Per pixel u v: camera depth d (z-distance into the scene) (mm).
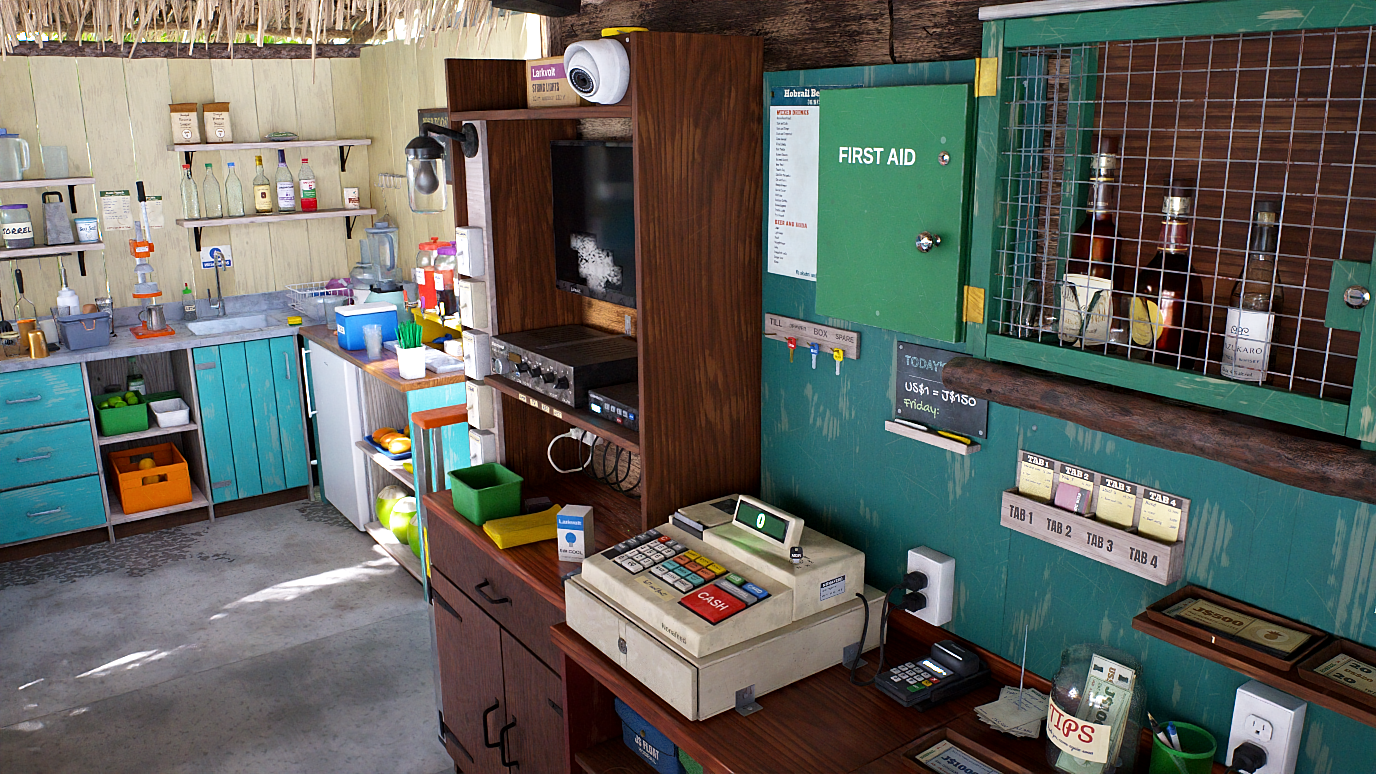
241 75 5082
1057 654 1627
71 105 4681
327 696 3374
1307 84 1212
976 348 1412
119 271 4942
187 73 4936
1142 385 1216
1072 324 1435
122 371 5001
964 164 1471
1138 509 1462
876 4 1812
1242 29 1055
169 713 3275
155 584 4207
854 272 1685
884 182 1600
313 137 5346
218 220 4950
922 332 1585
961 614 1784
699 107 1951
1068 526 1525
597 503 2662
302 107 5283
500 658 2478
